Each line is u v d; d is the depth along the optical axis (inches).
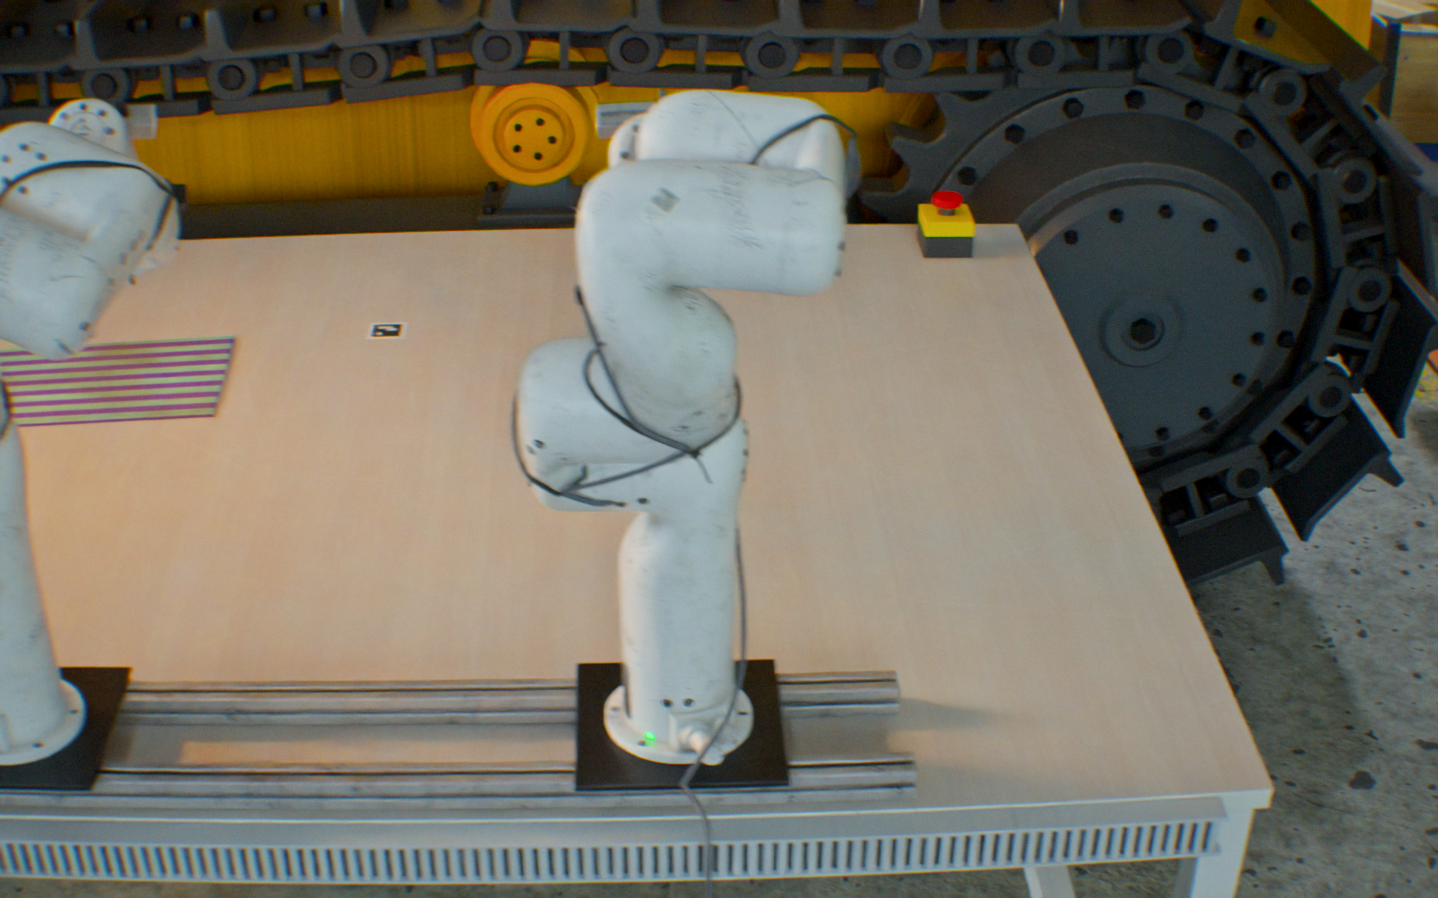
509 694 67.36
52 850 61.76
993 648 72.24
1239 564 125.20
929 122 132.49
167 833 62.07
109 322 96.52
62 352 49.88
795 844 62.96
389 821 63.06
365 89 111.01
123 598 74.20
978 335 95.81
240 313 97.40
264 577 75.78
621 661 71.28
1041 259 114.68
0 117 109.97
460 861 62.71
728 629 63.00
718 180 49.23
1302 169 116.91
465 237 106.06
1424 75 181.00
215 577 75.70
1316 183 118.03
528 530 79.23
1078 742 67.18
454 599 74.69
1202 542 128.47
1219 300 116.55
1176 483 127.80
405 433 86.33
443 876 62.85
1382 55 181.14
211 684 67.37
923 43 111.65
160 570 76.05
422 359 92.83
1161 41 112.25
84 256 49.58
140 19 108.15
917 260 103.84
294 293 99.55
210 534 78.54
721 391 53.25
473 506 80.84
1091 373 118.53
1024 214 115.37
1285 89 113.93
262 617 73.30
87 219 52.31
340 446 85.22
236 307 98.04
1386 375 122.63
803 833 63.04
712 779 63.05
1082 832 63.68
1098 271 115.13
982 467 84.23
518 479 82.86
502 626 73.14
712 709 63.60
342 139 132.44
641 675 63.14
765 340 94.97
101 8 105.03
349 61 110.02
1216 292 116.26
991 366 92.83
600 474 58.85
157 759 65.36
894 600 75.04
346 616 73.51
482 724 67.76
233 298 99.02
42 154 52.02
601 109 68.83
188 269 102.38
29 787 61.59
